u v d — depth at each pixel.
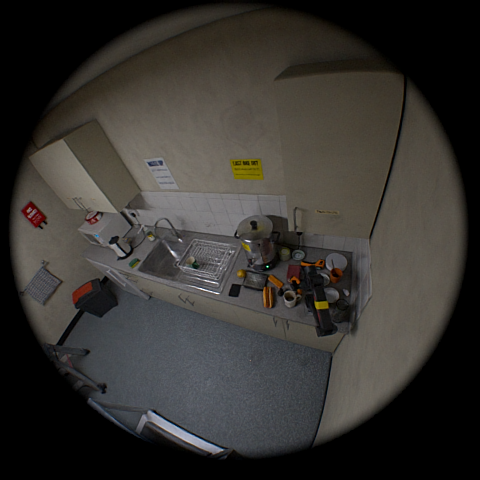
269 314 1.329
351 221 0.901
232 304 1.447
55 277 2.368
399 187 0.577
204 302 1.826
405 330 0.404
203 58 0.879
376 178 0.712
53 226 2.349
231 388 1.780
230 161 1.283
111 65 0.937
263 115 1.000
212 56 0.860
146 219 2.264
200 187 1.566
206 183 1.510
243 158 1.235
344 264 1.390
